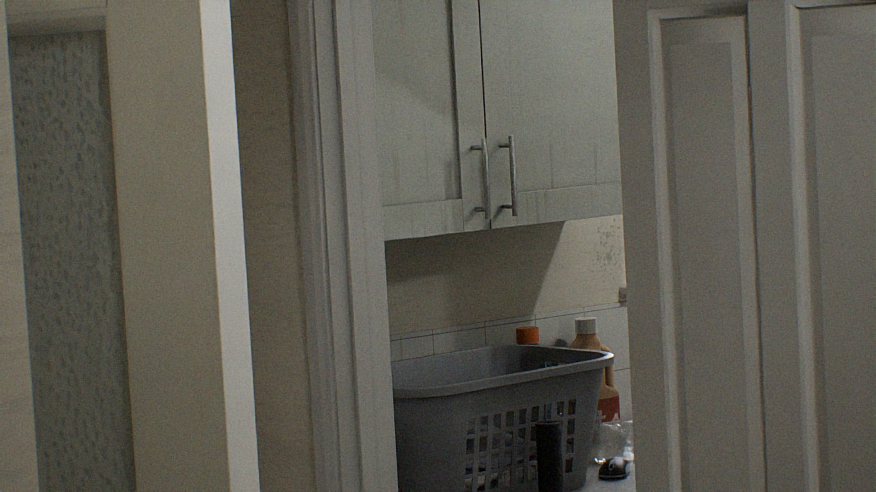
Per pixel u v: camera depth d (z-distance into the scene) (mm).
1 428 1550
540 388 4469
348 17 3970
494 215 4646
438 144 4560
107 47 1816
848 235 2751
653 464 3256
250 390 1793
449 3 4565
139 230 1810
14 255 1552
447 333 4979
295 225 4052
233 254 1776
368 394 4024
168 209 1787
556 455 4421
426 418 4312
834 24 2746
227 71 1768
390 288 4886
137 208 1809
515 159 4687
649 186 3197
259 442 4219
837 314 2788
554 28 4741
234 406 1778
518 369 4832
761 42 2891
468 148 4598
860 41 2693
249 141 4148
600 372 4584
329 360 3991
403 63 4499
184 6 1753
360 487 4032
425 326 4949
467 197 4601
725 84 2989
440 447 4333
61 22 1852
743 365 3007
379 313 4048
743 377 3010
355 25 3995
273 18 4045
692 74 3067
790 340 2887
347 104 3975
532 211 4710
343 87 3968
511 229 5092
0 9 1539
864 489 2765
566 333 5195
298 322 4074
